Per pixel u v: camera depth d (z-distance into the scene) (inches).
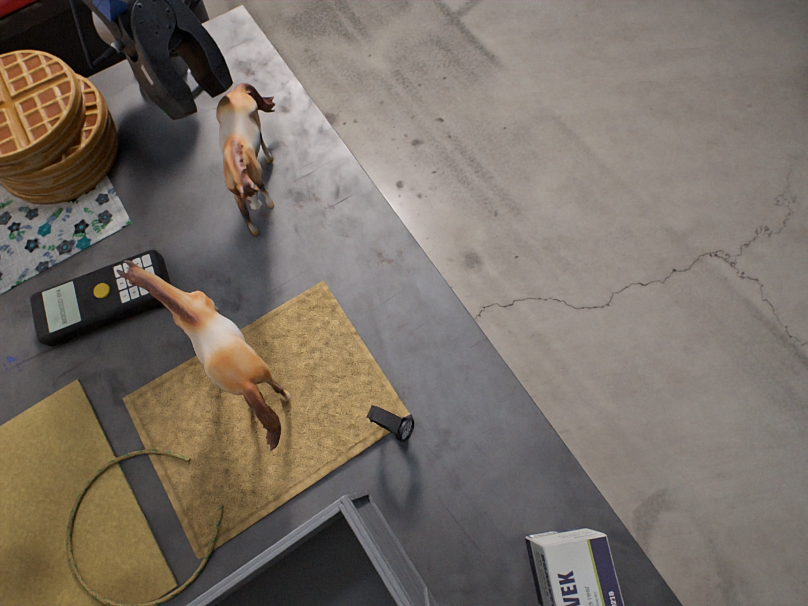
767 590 49.12
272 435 21.82
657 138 67.07
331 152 29.15
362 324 25.68
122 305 24.84
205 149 29.27
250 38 32.11
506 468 23.32
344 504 14.82
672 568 49.87
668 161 65.85
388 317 25.79
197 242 27.26
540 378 56.37
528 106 68.87
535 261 61.13
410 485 23.09
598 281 60.22
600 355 57.21
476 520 22.58
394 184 64.81
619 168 65.50
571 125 67.79
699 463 53.22
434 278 26.50
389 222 27.61
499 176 65.15
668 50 72.20
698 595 49.04
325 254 26.99
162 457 23.38
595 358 57.09
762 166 65.57
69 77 25.49
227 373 19.78
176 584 21.63
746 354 57.15
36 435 23.74
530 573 21.85
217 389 24.43
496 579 21.78
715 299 59.40
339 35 73.31
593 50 72.20
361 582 21.55
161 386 24.49
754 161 65.84
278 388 22.33
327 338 25.25
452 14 74.60
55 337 24.48
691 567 49.89
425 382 24.67
